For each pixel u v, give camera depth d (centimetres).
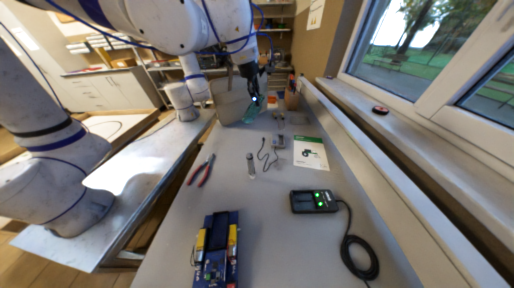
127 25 16.9
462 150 34.5
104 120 127.0
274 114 77.0
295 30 179.5
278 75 191.2
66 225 38.4
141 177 60.5
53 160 37.2
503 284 14.2
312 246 29.6
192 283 25.0
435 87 40.2
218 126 71.8
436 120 39.0
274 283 25.0
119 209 48.5
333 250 28.8
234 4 26.3
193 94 94.1
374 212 34.9
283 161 50.6
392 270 25.6
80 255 36.9
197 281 24.0
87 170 45.2
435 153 33.9
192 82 91.8
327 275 25.6
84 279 71.2
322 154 52.8
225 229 31.1
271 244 30.1
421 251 21.2
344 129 44.4
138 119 125.7
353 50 83.1
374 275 24.9
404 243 24.1
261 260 27.9
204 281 24.0
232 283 23.2
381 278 24.8
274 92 114.3
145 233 92.0
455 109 34.6
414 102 49.0
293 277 25.6
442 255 18.3
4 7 136.4
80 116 126.8
